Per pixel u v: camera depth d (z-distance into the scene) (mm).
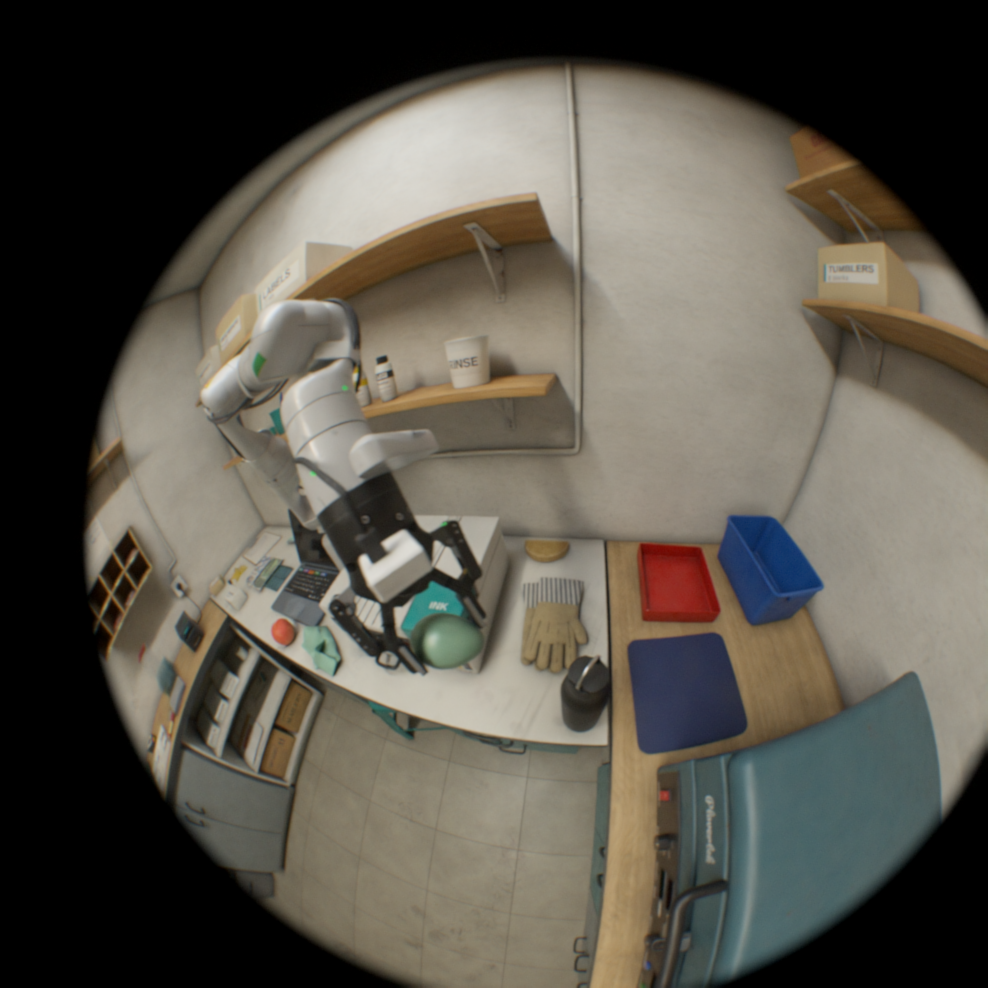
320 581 695
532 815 785
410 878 394
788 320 366
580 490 761
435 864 503
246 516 852
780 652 511
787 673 463
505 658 565
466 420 644
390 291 402
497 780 916
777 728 369
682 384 540
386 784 795
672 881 131
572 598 655
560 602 648
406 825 642
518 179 226
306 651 510
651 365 522
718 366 494
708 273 350
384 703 452
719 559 765
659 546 776
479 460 720
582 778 933
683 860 146
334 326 131
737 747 364
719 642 560
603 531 850
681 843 176
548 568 777
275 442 301
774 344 420
